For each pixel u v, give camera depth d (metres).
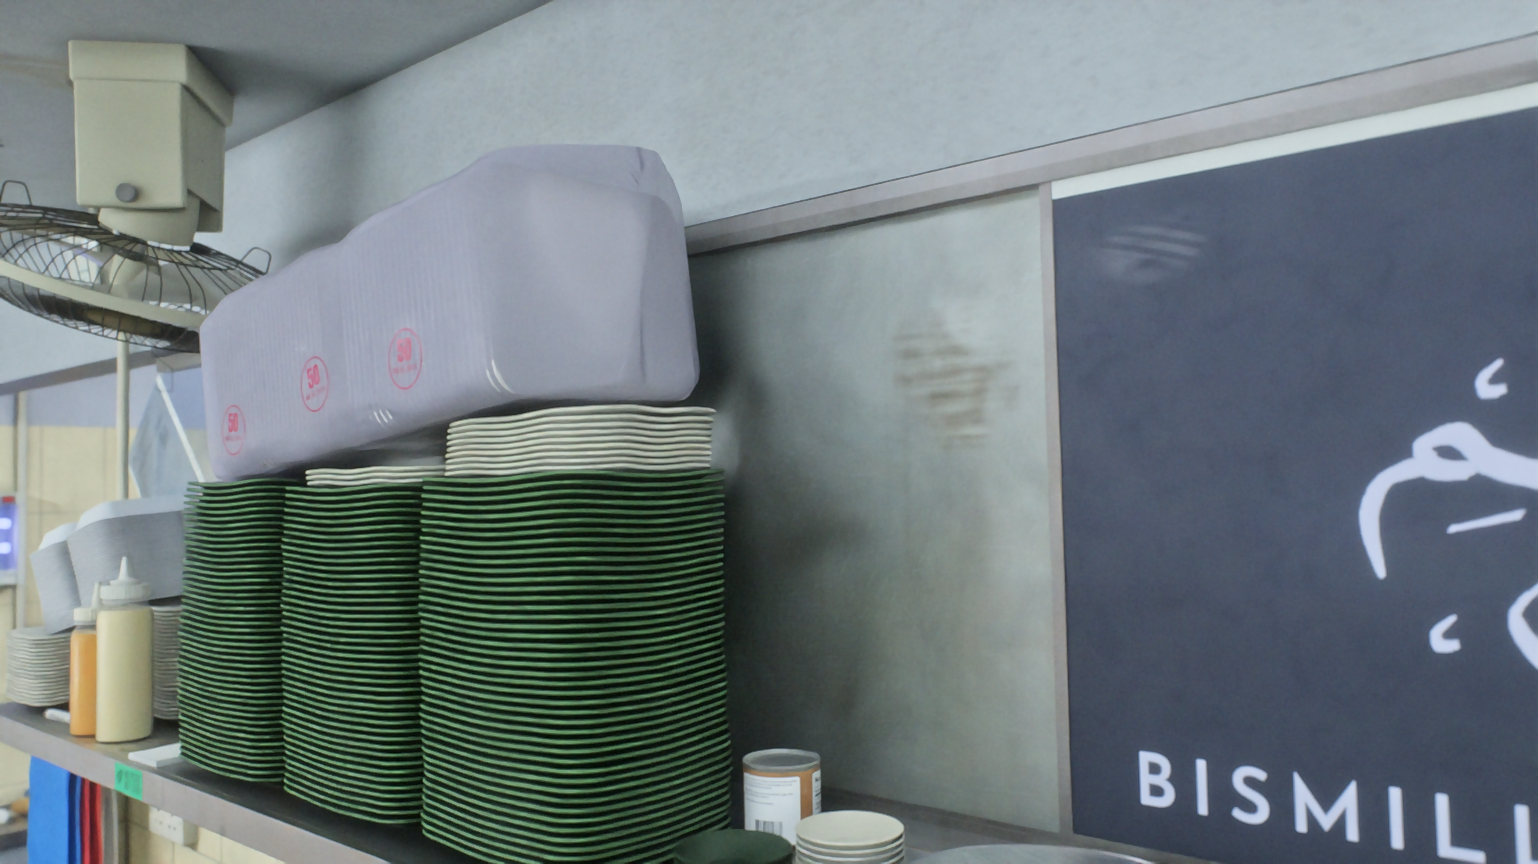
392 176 1.662
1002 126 1.005
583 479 0.965
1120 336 0.937
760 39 1.195
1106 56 0.943
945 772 1.054
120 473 2.237
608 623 0.957
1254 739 0.861
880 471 1.109
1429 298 0.791
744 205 1.205
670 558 1.032
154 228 1.576
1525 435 0.752
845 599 1.133
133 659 1.572
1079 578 0.956
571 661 0.965
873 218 1.116
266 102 1.776
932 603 1.067
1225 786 0.874
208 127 1.654
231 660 1.400
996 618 1.022
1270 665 0.854
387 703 1.174
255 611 1.294
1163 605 0.908
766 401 1.207
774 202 1.178
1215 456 0.884
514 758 1.036
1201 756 0.886
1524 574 0.751
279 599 1.299
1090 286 0.955
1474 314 0.773
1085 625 0.951
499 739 0.999
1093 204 0.955
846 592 1.133
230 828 1.249
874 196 1.096
